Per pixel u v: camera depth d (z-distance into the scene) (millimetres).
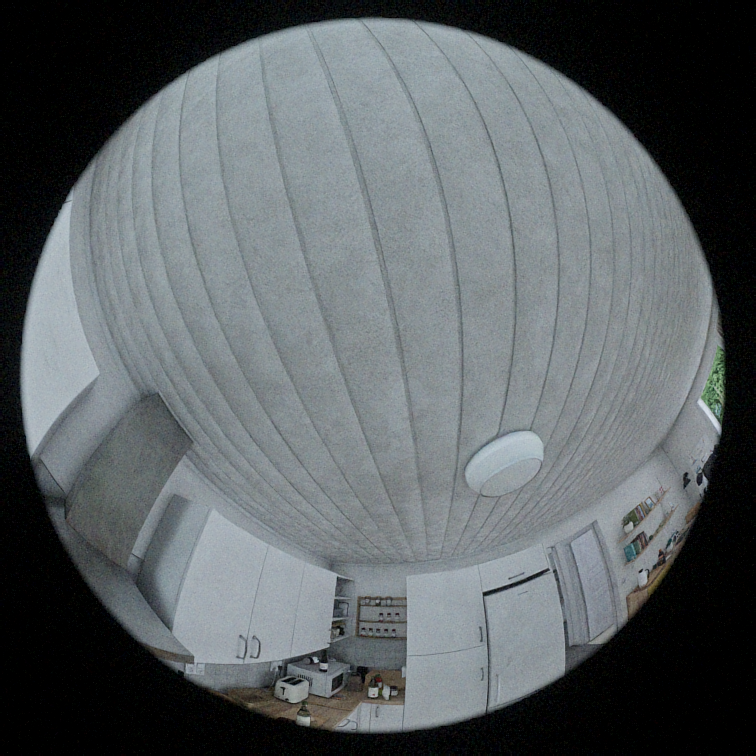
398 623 1014
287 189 238
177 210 216
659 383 366
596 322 307
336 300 338
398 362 396
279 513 894
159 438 455
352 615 1180
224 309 345
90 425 242
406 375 414
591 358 358
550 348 363
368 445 535
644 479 870
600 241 206
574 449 565
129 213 167
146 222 206
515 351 369
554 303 305
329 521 891
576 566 1160
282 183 227
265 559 654
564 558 1424
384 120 164
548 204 205
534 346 359
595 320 305
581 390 413
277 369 415
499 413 458
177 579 242
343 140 188
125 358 418
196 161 162
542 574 764
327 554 1463
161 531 391
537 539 1334
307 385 434
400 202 249
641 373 356
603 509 1095
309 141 186
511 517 920
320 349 388
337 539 1082
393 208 255
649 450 844
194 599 229
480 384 415
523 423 477
